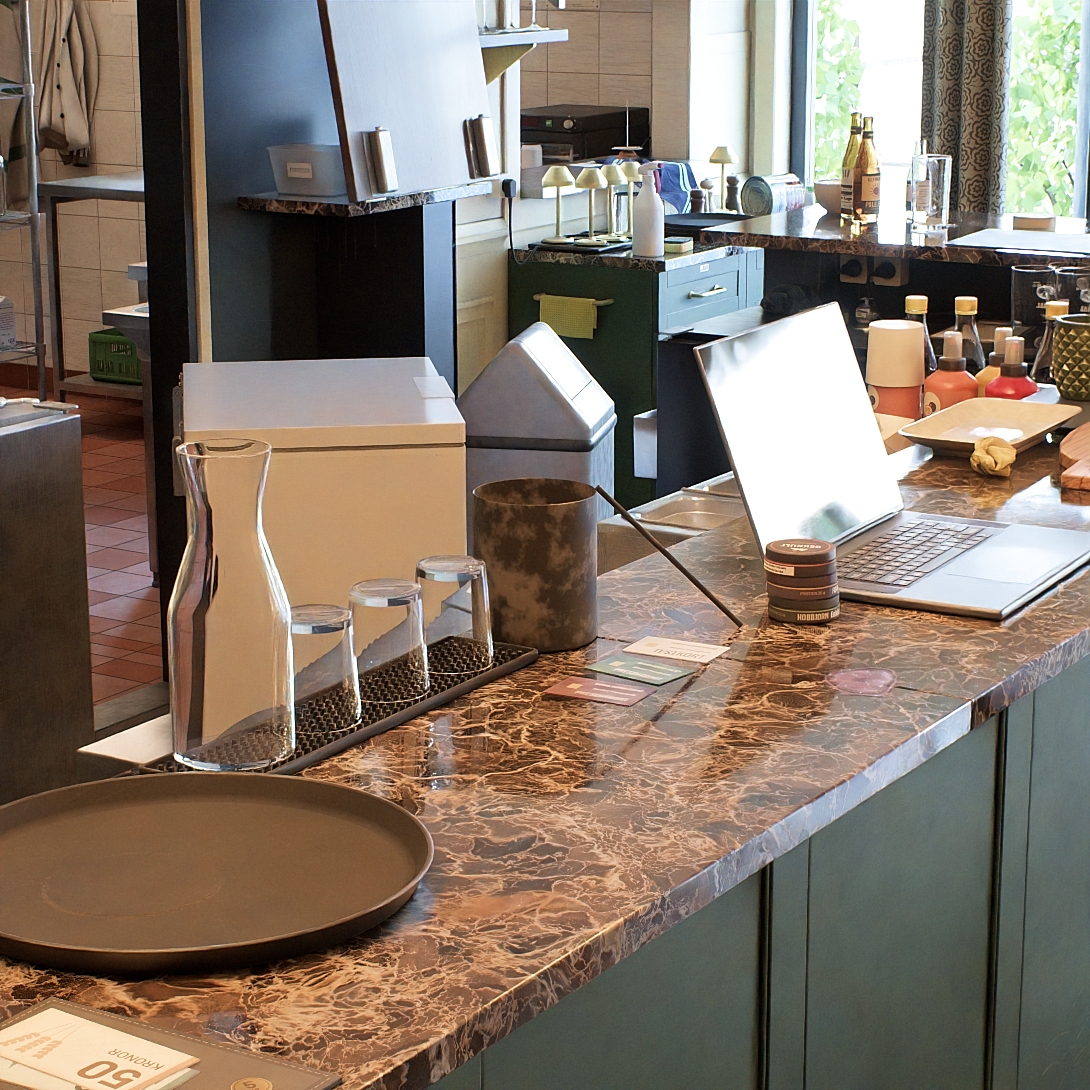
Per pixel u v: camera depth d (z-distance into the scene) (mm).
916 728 2182
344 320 6452
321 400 5353
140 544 7724
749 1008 2555
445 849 1906
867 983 2797
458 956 1712
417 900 1808
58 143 9707
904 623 2500
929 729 2188
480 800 2010
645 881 1842
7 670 4836
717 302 7239
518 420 6098
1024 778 3104
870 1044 2825
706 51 7991
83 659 5012
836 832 2679
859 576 2625
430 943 1733
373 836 1918
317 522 5129
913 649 2413
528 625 2396
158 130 6013
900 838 2824
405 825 1907
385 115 6089
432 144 6241
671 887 1831
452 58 6327
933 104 8026
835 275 5553
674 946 2403
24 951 1691
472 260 7046
